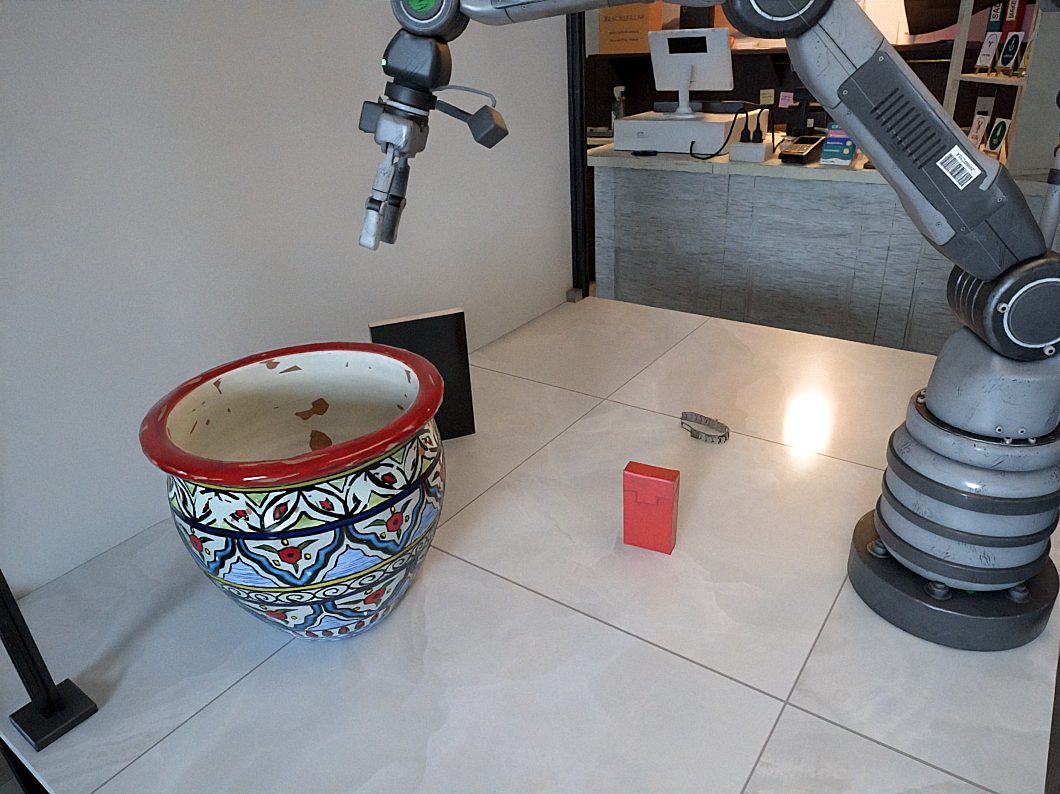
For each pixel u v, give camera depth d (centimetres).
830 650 74.8
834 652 74.6
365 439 64.9
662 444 113.8
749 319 251.6
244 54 96.6
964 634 72.8
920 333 219.9
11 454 84.3
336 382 87.3
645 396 128.8
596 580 86.5
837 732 66.1
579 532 94.9
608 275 277.4
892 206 210.9
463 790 63.0
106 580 91.0
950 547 72.0
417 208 129.1
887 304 222.2
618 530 94.9
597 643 77.5
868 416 118.2
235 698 73.3
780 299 241.6
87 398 90.1
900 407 120.3
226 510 64.8
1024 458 66.5
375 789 63.5
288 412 88.2
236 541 65.5
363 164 117.1
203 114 94.0
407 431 67.1
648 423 120.0
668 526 88.0
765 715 68.2
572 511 99.2
